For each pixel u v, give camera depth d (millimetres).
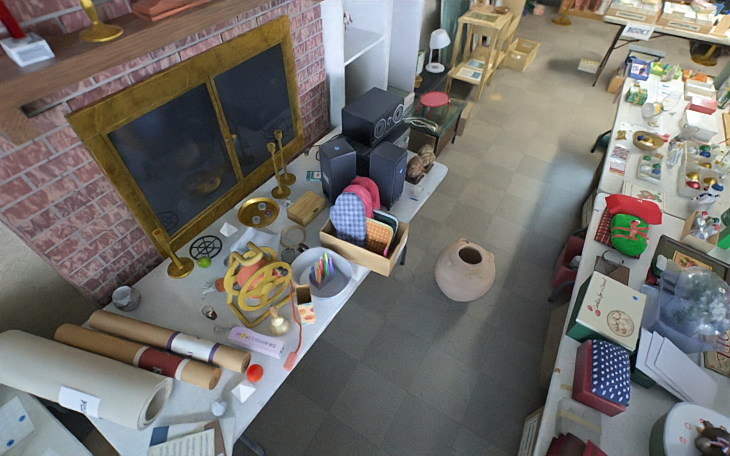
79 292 1642
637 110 2457
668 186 1944
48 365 1130
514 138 3474
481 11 3557
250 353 1256
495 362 2029
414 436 1777
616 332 1255
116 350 1222
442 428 1803
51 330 1600
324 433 1778
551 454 1053
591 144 3436
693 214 1723
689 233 1716
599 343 1209
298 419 1816
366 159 1810
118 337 1322
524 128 3592
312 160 2026
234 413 1162
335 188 1671
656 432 1113
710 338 1360
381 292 2313
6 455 1074
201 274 1510
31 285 1451
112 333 1292
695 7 3493
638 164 2060
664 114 2431
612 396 1108
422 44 3955
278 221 1716
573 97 4021
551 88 4147
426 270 2434
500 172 3132
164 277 1496
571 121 3695
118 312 1387
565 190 2996
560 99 3985
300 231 1678
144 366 1202
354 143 1903
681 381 1212
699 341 1353
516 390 1932
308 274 1516
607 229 1691
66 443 1098
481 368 2005
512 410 1866
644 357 1236
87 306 1706
